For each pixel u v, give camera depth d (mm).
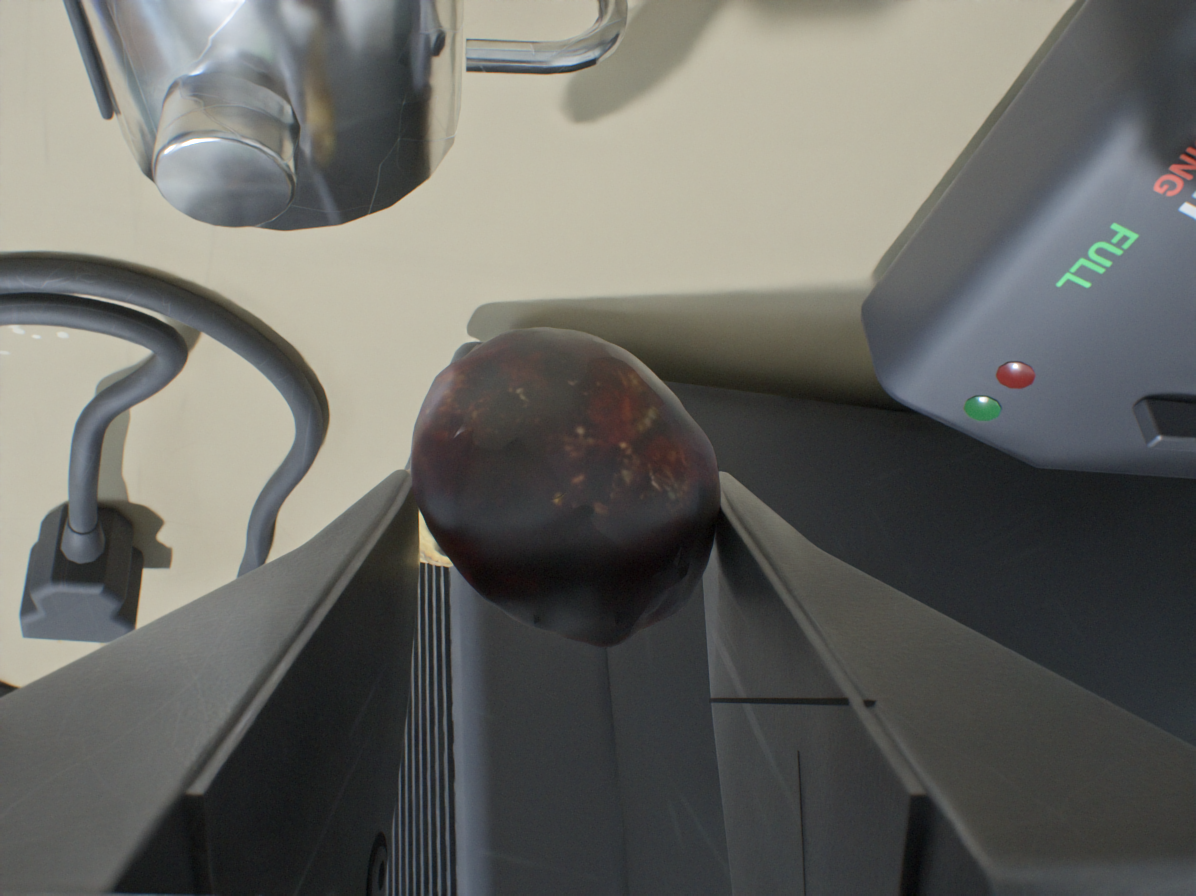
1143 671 258
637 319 255
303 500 321
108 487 305
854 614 87
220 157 121
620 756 205
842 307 257
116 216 211
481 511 100
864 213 228
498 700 201
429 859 227
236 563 356
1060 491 279
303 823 82
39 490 303
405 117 139
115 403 253
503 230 224
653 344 265
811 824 83
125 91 133
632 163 210
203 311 231
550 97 194
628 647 215
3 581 354
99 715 69
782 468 251
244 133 119
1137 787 62
